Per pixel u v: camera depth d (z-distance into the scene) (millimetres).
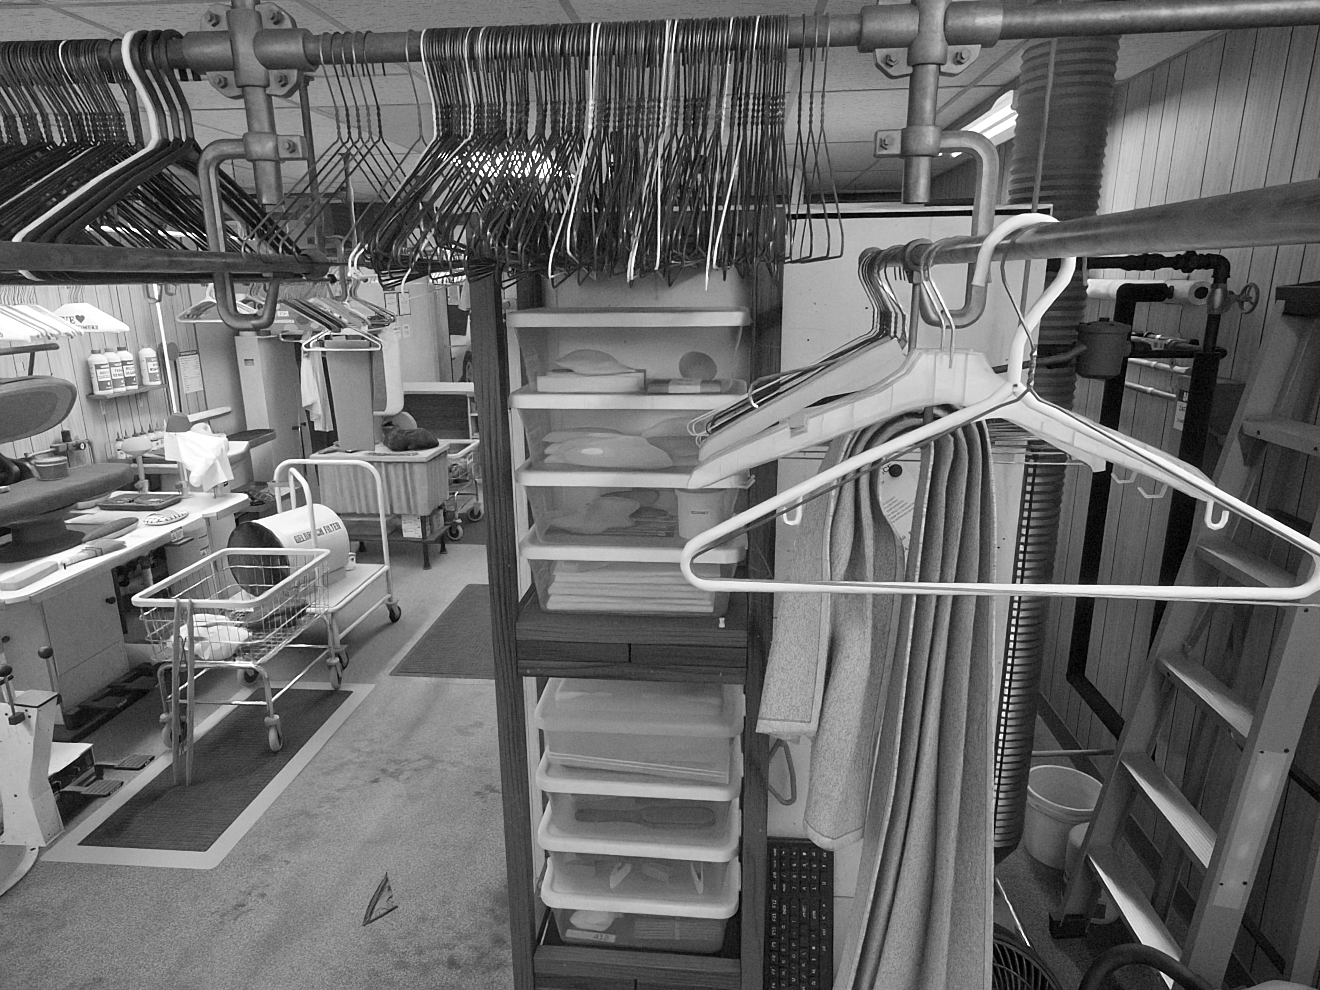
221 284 907
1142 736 2190
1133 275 2819
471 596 4964
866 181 5883
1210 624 2340
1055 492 2058
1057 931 2381
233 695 3828
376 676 3992
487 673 3996
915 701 854
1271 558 2081
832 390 890
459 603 4859
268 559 3943
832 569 815
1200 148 2432
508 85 2830
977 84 2906
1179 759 2489
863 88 2943
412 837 2842
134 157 843
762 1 1994
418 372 9167
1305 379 1873
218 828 2895
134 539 3617
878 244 1350
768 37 786
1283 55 2076
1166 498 2581
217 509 4150
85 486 3553
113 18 2091
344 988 2246
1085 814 2587
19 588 3039
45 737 2526
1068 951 2345
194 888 2622
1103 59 1797
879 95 3055
